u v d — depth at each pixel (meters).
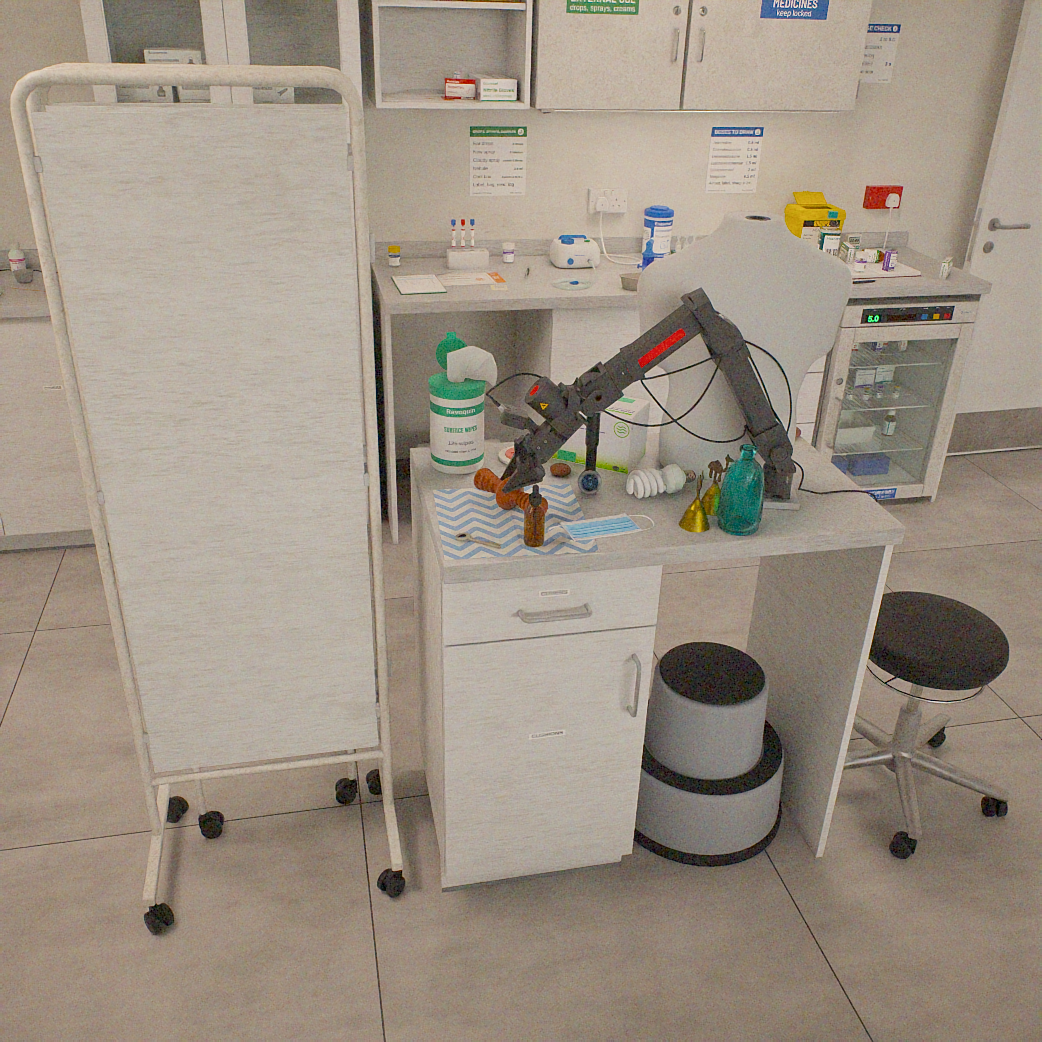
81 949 2.099
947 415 3.888
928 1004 2.038
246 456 1.889
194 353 1.780
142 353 1.761
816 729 2.326
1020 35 3.695
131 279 1.700
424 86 3.480
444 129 3.575
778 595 2.468
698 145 3.793
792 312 1.939
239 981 2.042
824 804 2.316
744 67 3.381
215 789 2.524
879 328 3.648
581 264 3.658
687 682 2.296
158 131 1.605
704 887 2.289
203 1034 1.937
